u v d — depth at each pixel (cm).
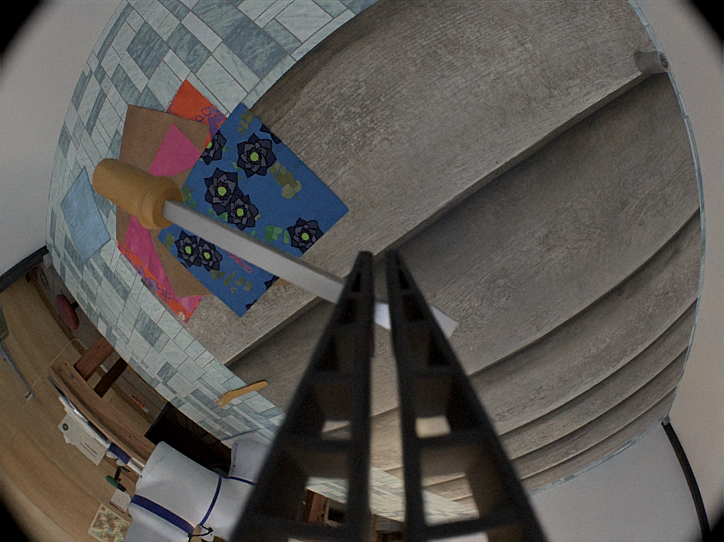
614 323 32.1
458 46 19.2
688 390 34.7
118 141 25.8
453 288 32.2
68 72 15.3
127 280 38.3
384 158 25.9
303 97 23.4
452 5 16.7
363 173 26.9
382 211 28.6
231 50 20.6
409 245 30.2
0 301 104.7
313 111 24.1
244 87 23.0
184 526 29.7
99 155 26.7
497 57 19.0
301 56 21.2
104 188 9.0
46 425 113.4
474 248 29.4
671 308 29.1
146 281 37.3
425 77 21.4
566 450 53.4
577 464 60.2
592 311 31.5
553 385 39.5
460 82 21.1
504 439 49.0
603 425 47.4
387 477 62.5
